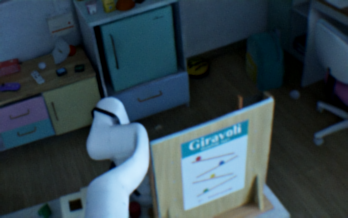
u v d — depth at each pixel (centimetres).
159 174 94.0
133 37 233.1
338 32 171.0
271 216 104.7
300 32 282.2
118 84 246.6
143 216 115.9
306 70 249.2
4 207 228.3
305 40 276.0
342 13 198.1
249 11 300.5
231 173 100.4
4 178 249.2
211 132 91.2
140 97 252.9
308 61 245.8
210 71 297.2
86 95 249.3
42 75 254.5
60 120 254.1
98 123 89.7
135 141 82.3
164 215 102.5
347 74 171.4
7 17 260.9
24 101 238.1
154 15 229.2
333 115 227.3
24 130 251.8
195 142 91.5
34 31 269.8
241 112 90.5
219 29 302.1
